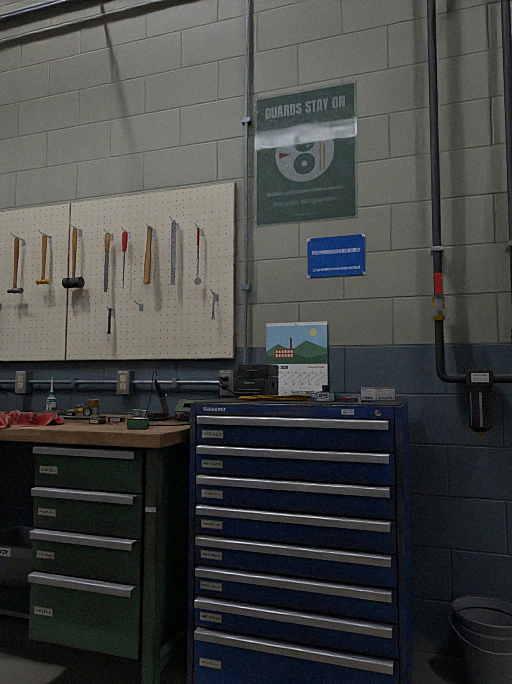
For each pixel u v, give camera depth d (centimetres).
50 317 267.6
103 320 257.2
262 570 159.6
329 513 154.5
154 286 249.5
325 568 153.6
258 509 161.6
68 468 175.0
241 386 198.0
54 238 270.7
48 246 271.5
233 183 240.3
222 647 161.8
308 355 224.6
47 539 172.0
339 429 155.4
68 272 266.7
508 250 202.5
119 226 258.5
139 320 250.7
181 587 188.7
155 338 247.1
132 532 165.5
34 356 268.9
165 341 245.3
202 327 239.7
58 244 269.6
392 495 149.2
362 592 146.9
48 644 206.8
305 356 225.0
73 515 173.0
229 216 239.7
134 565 164.4
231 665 160.4
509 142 198.2
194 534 167.9
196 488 168.7
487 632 170.7
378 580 148.6
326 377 221.3
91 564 169.3
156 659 161.4
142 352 248.8
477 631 172.5
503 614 188.0
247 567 161.2
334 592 149.4
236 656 160.1
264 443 162.5
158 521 164.4
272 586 155.2
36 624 174.3
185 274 244.6
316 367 223.1
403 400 184.3
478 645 172.6
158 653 162.6
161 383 244.0
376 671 144.1
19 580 215.1
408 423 205.4
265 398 175.4
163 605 175.6
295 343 226.9
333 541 153.5
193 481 169.2
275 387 204.0
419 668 190.2
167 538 179.3
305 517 153.7
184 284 244.4
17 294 275.6
